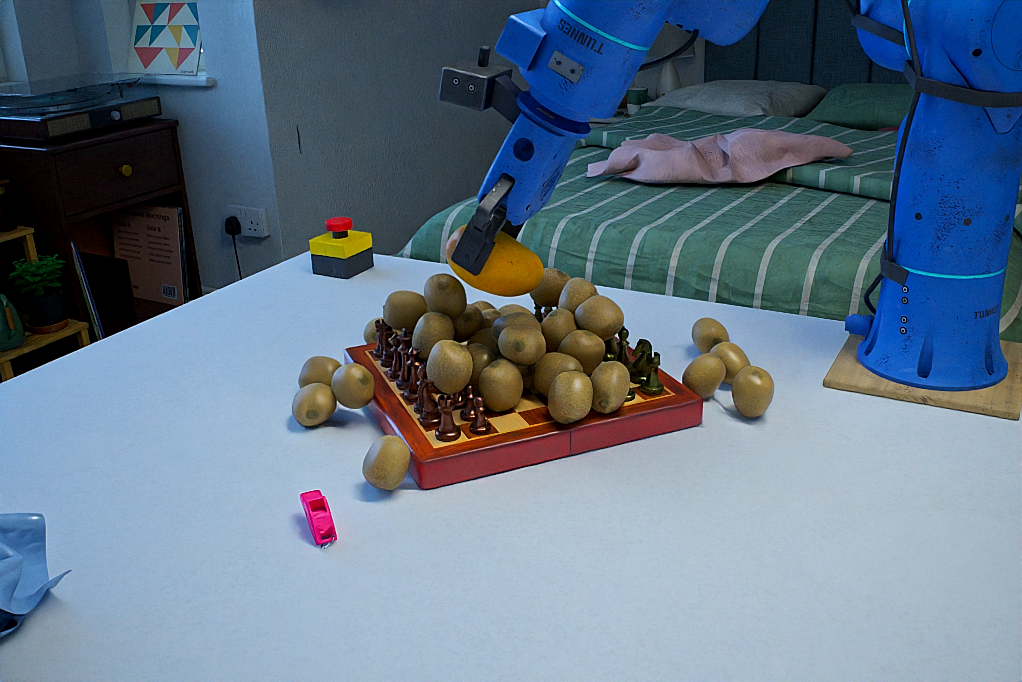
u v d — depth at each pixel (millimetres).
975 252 968
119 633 708
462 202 2270
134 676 664
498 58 3862
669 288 1961
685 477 887
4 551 714
